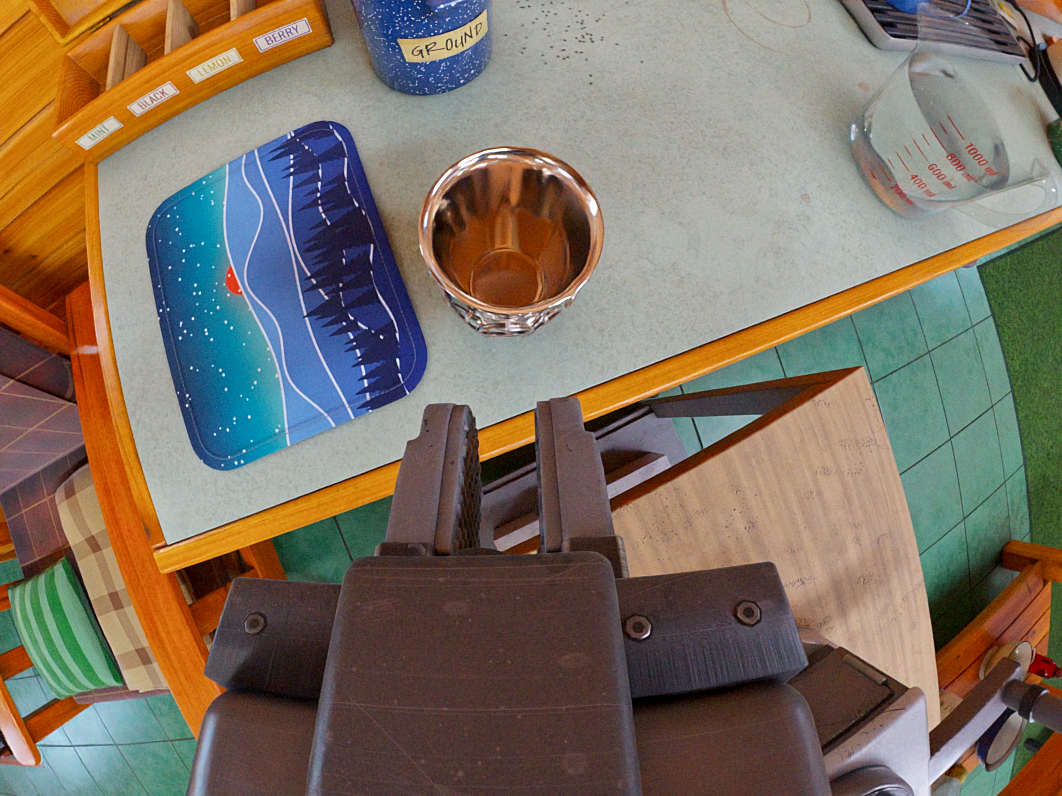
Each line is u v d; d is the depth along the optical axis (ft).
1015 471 4.170
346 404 0.885
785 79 0.979
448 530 0.293
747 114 0.965
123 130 0.829
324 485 0.885
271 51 0.851
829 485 1.340
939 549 4.048
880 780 0.666
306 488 0.883
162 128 0.891
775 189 0.960
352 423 0.893
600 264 0.929
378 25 0.699
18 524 2.248
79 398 1.793
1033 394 4.211
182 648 1.743
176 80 0.785
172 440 0.869
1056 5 1.021
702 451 1.459
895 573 1.345
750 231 0.951
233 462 0.868
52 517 2.276
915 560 1.352
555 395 0.914
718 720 0.175
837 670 1.003
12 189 1.319
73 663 1.969
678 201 0.944
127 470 0.858
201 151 0.895
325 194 0.898
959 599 4.050
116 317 0.870
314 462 0.886
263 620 0.220
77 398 1.792
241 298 0.881
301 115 0.910
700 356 0.931
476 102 0.931
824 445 1.344
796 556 1.326
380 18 0.677
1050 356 4.268
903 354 4.095
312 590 0.236
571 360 0.919
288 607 0.228
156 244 0.873
